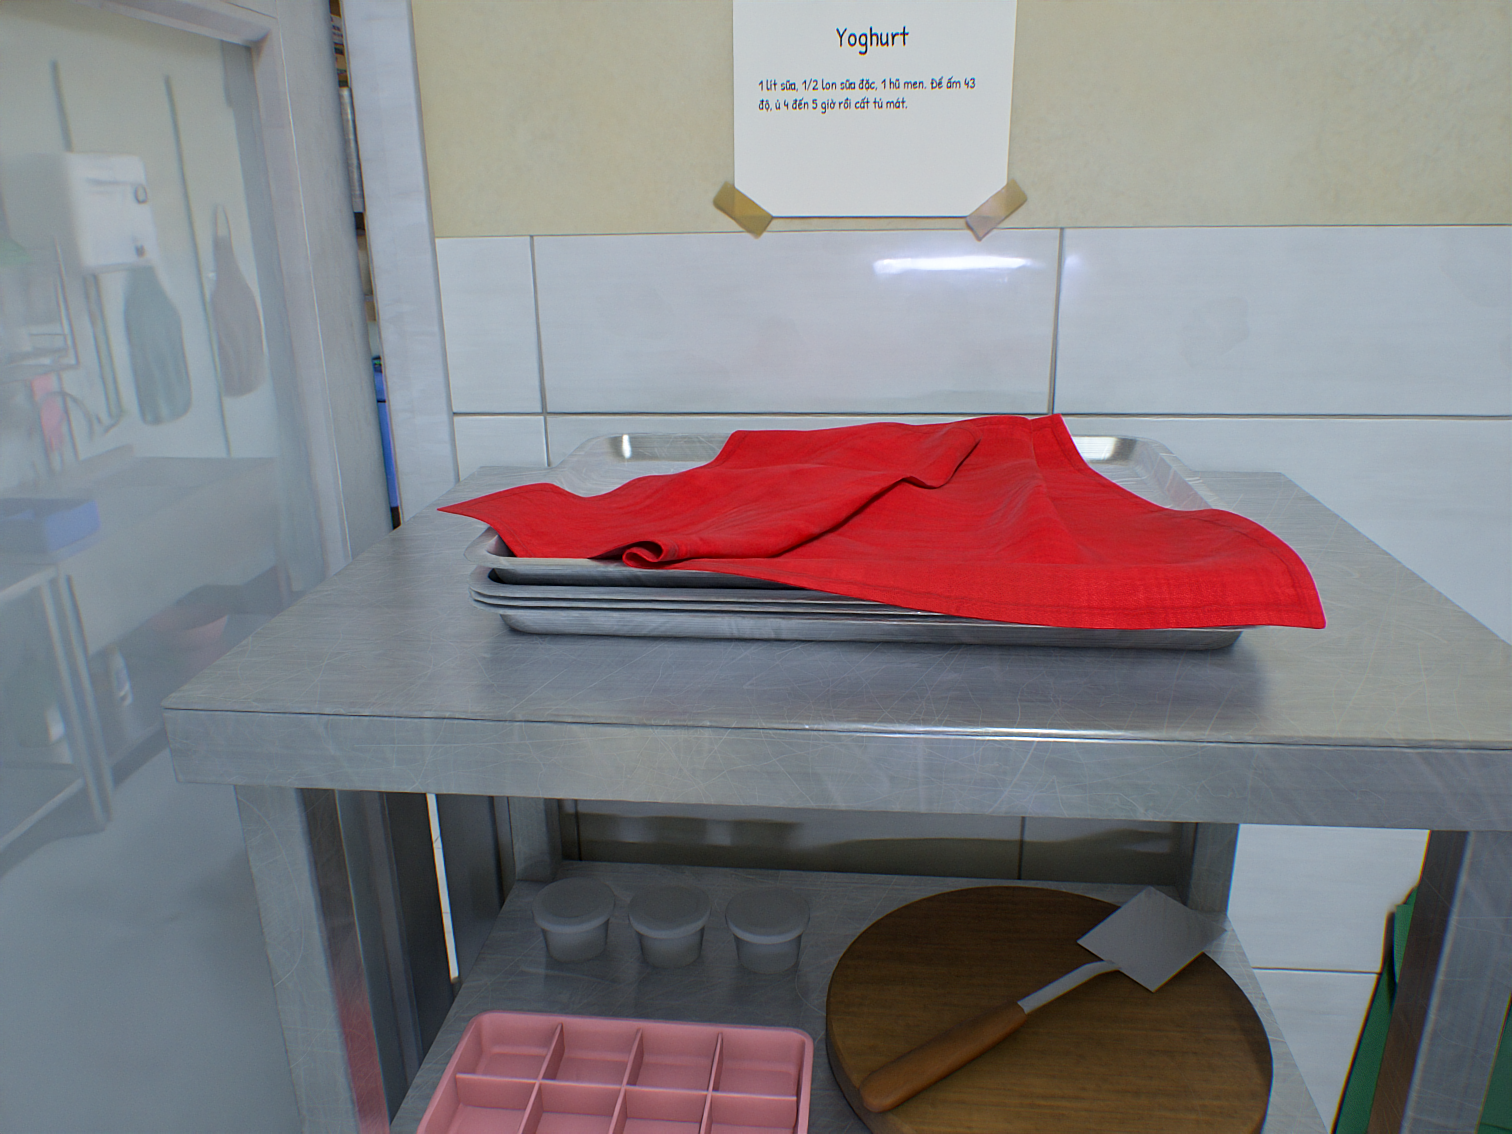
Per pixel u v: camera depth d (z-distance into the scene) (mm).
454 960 2848
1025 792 482
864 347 883
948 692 507
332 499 845
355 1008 611
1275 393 861
